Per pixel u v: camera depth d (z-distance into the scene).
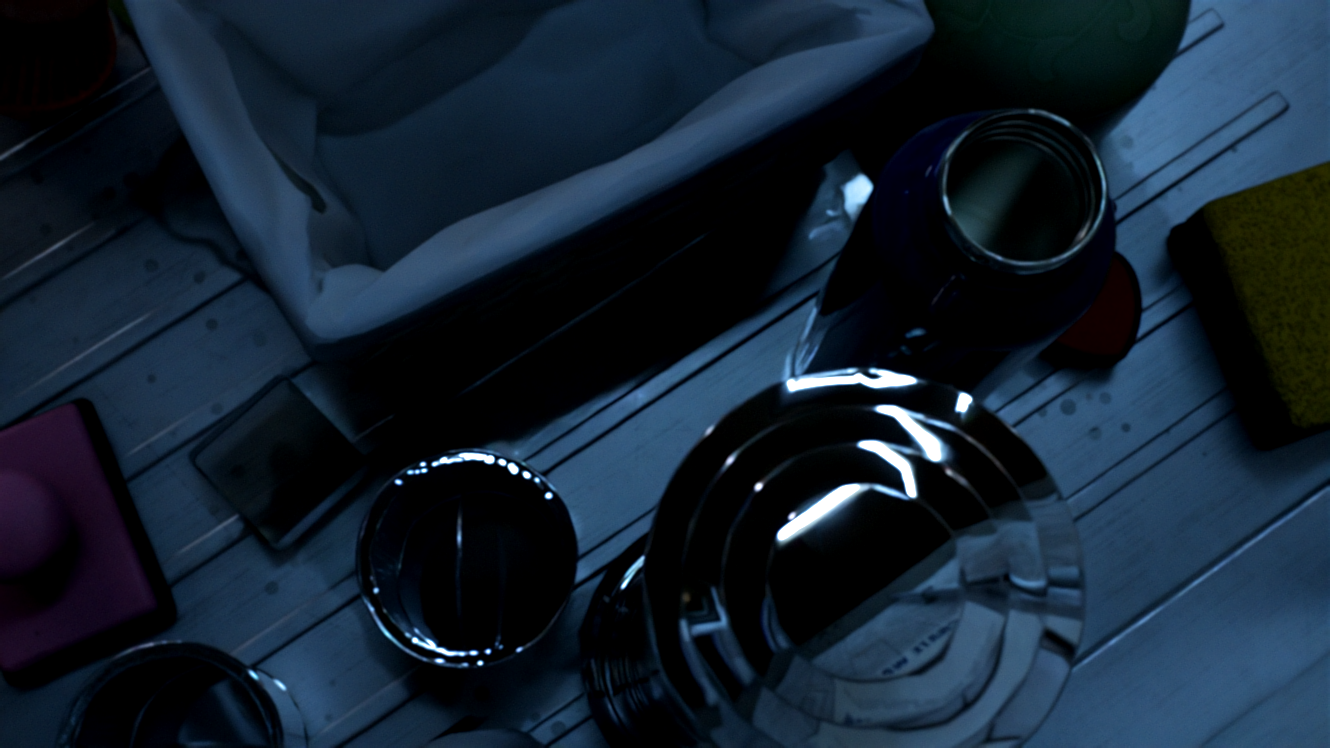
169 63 0.540
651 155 0.543
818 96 0.547
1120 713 0.654
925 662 0.294
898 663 0.294
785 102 0.545
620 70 0.682
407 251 0.656
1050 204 0.524
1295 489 0.677
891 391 0.305
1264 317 0.646
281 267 0.529
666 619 0.296
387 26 0.618
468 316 0.616
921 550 0.298
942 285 0.468
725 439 0.302
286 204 0.540
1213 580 0.665
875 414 0.303
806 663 0.294
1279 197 0.655
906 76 0.576
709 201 0.635
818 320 0.596
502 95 0.680
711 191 0.617
